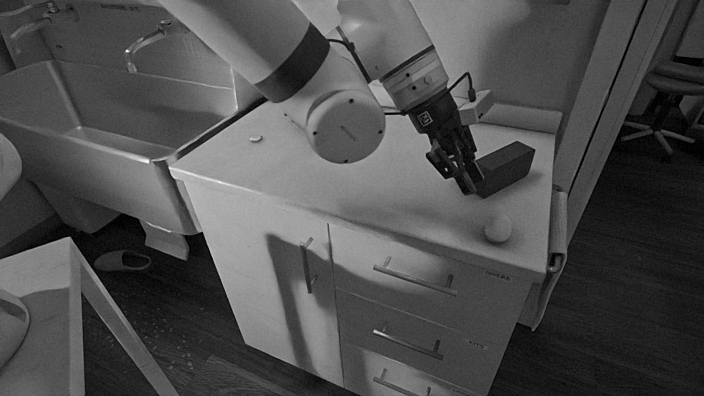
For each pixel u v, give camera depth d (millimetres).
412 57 549
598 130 997
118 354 1486
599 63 840
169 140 1518
